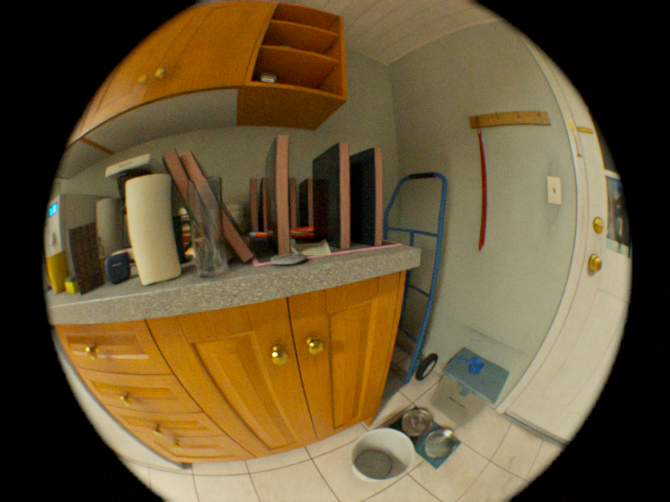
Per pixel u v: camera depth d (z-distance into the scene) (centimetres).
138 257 14.1
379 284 38.5
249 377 28.5
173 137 43.8
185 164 18.1
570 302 26.3
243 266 25.4
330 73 49.8
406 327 120.9
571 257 27.0
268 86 35.3
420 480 29.1
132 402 12.7
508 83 25.2
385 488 29.2
